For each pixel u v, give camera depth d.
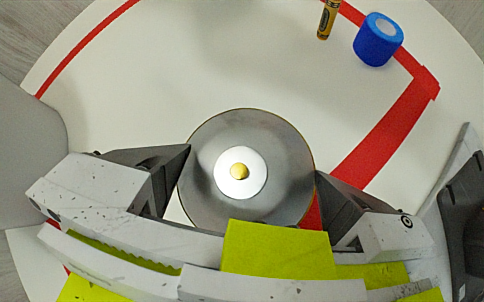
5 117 0.127
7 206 0.130
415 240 0.058
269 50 0.230
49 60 0.324
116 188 0.060
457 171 0.145
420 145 0.175
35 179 0.172
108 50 0.280
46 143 0.195
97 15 0.326
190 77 0.236
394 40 0.159
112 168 0.068
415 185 0.167
